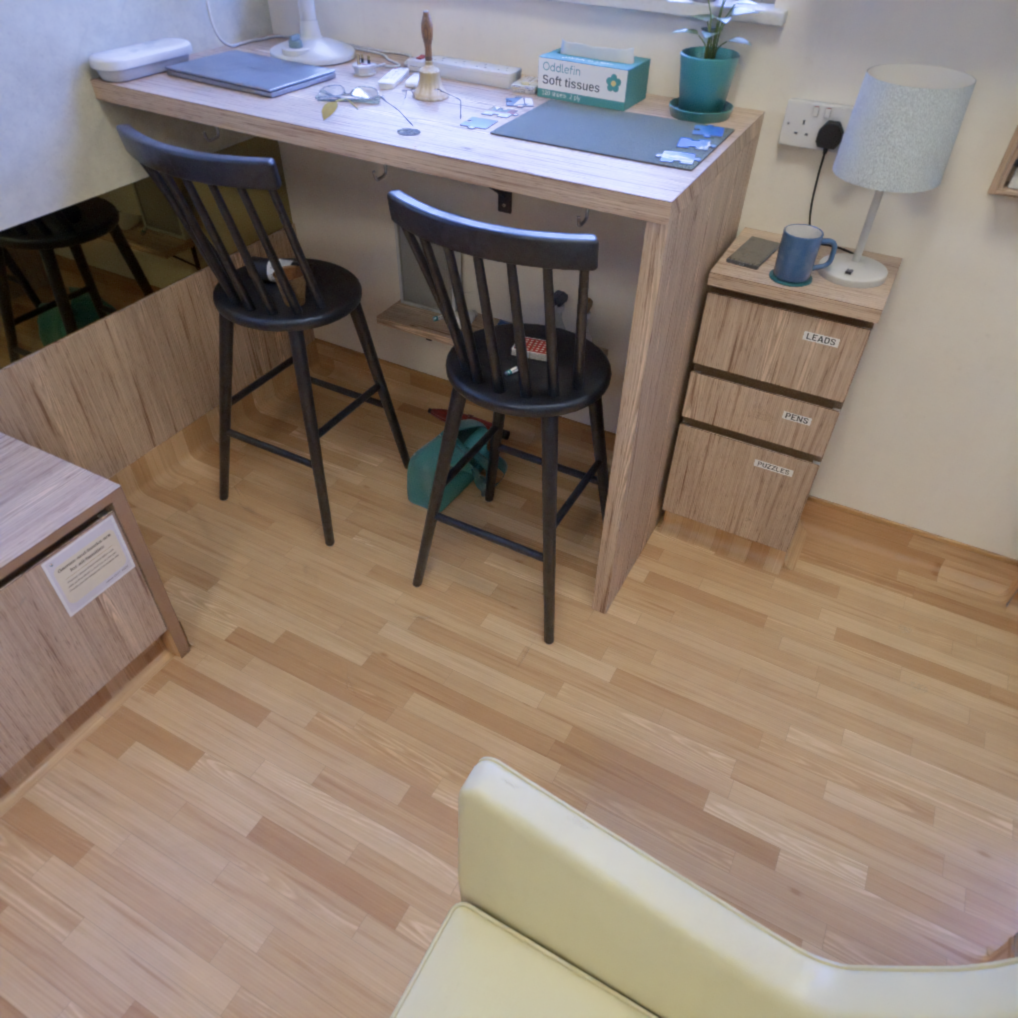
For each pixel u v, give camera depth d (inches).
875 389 75.74
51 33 64.68
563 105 65.81
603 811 63.00
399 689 71.38
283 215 63.26
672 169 54.81
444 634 76.28
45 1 63.55
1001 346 68.22
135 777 64.54
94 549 60.15
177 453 94.11
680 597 80.56
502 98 67.63
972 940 56.58
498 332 71.19
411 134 59.55
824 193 67.62
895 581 82.93
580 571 83.07
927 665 74.73
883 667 74.42
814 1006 32.57
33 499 58.74
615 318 84.84
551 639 75.11
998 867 60.52
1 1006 52.44
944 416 74.15
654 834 61.68
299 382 75.55
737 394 71.50
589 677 72.79
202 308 90.25
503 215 83.94
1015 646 76.72
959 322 68.65
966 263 65.70
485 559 84.14
